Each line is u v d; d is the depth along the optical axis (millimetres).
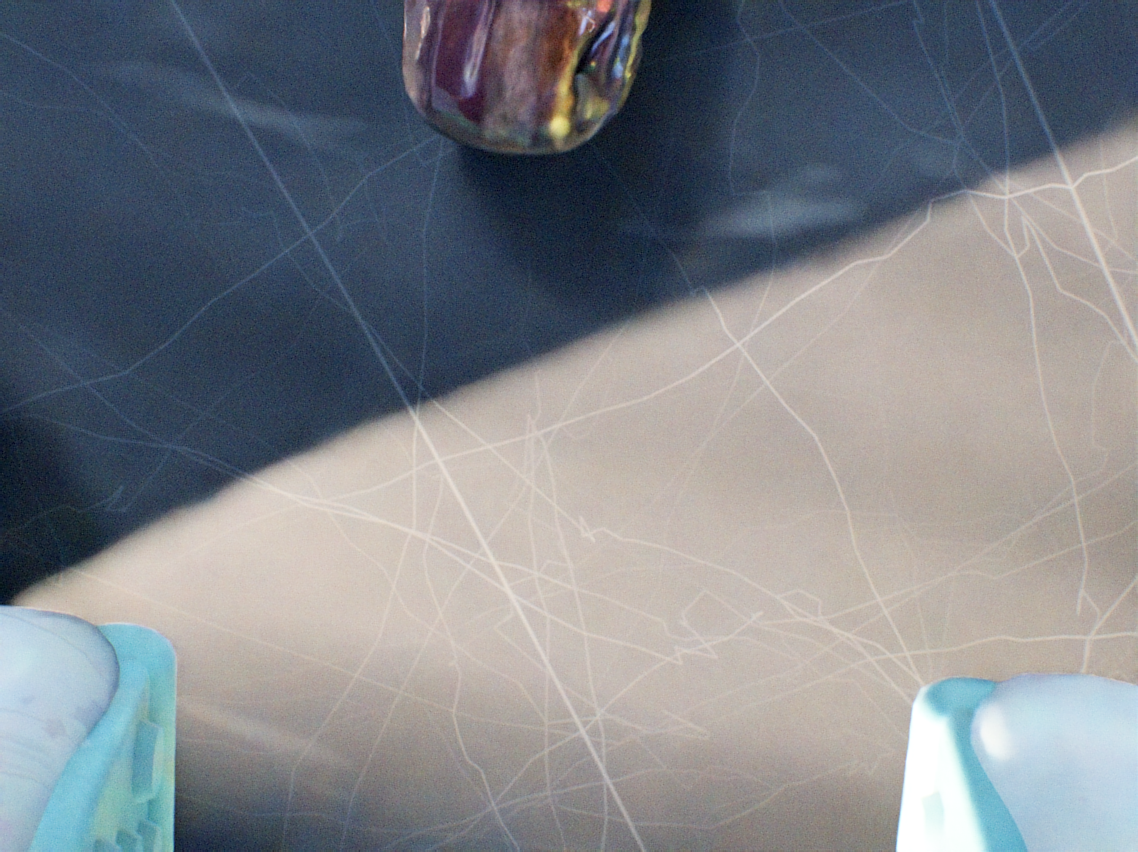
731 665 313
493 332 305
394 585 315
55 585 319
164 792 108
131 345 309
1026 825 98
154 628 319
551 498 310
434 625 316
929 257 298
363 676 318
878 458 305
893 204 296
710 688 315
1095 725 102
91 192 305
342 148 300
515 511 311
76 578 318
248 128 301
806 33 292
